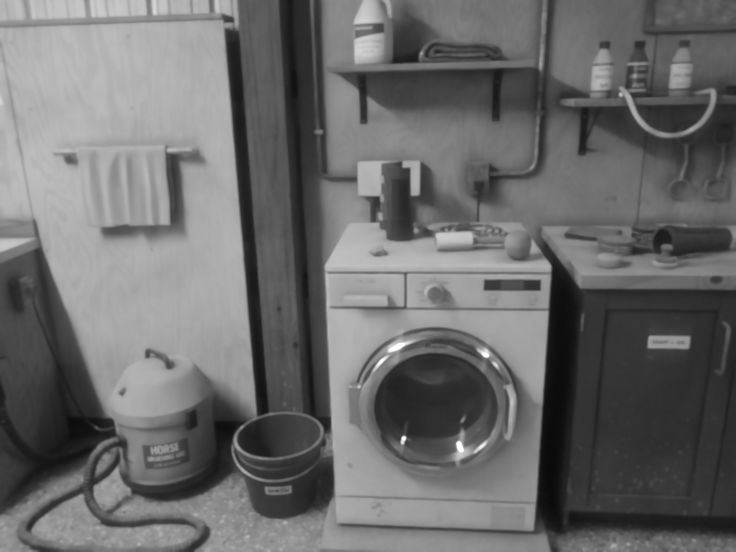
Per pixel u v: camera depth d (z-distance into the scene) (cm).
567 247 193.3
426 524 189.3
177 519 201.9
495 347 170.1
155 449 206.7
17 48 210.4
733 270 165.8
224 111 210.4
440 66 192.6
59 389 246.9
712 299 165.7
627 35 203.5
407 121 217.8
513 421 166.2
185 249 226.3
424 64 192.9
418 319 169.7
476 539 186.2
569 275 185.4
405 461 177.9
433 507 187.3
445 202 224.9
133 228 225.7
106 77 210.6
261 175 215.7
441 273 165.6
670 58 204.4
